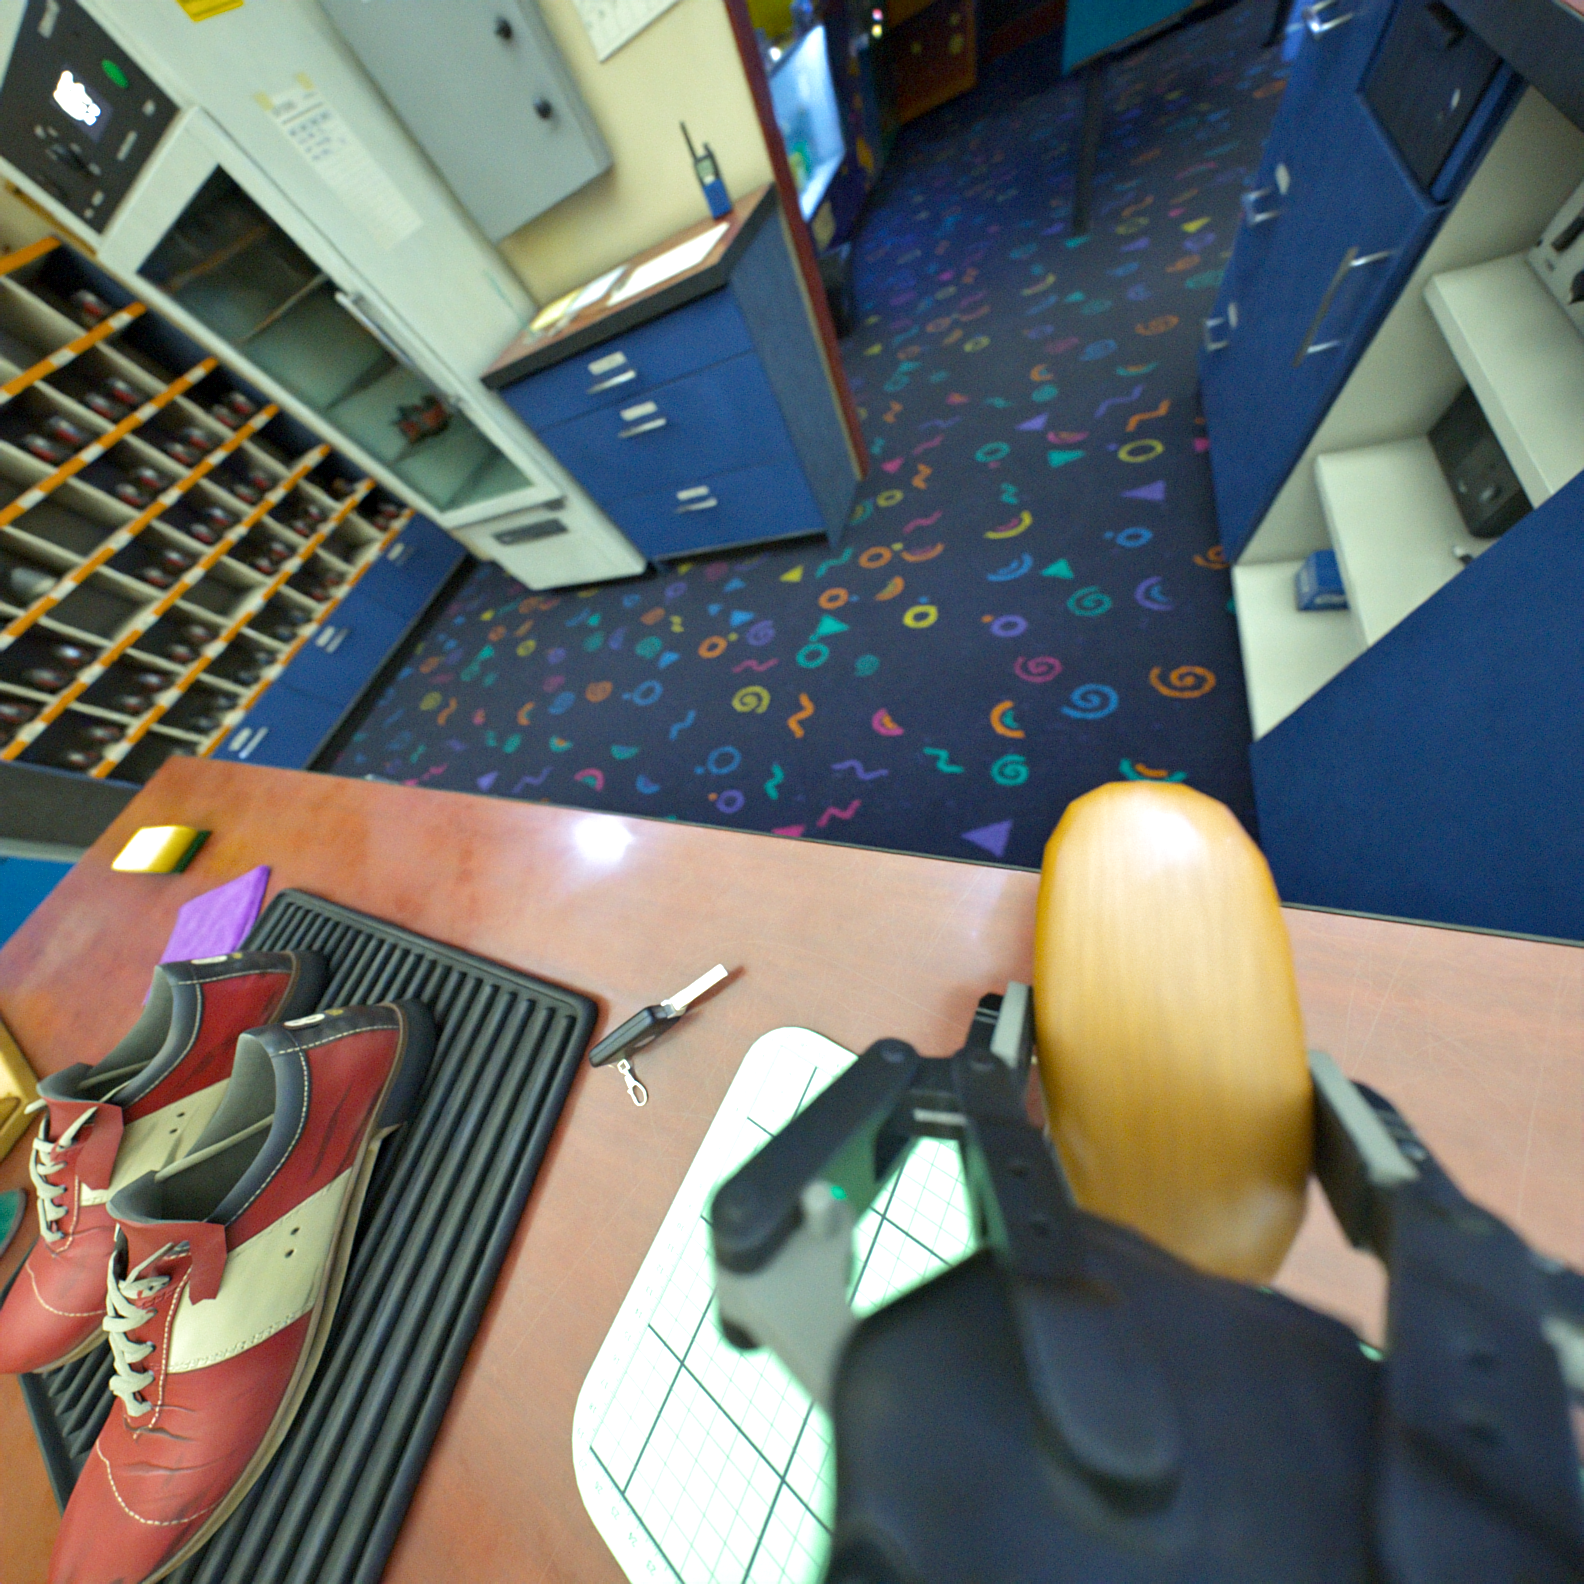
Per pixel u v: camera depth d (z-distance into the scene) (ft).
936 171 10.888
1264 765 2.686
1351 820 1.962
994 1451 0.170
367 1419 0.733
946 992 0.749
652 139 3.787
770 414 4.328
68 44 2.883
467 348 4.502
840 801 4.185
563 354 4.127
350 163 3.665
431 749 7.106
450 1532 0.662
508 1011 1.008
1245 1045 0.336
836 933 0.854
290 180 3.391
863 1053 0.370
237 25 3.123
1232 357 3.699
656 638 6.338
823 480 5.273
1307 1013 0.596
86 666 5.849
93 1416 0.903
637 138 3.798
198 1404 0.705
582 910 1.087
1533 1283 0.209
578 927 1.068
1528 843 1.286
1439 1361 0.176
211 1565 0.718
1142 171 7.441
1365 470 2.539
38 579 5.465
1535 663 1.308
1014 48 13.225
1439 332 2.131
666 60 3.411
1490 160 1.697
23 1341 0.898
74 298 5.695
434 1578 0.646
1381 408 2.431
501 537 6.547
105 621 6.510
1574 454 1.466
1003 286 7.344
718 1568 0.553
